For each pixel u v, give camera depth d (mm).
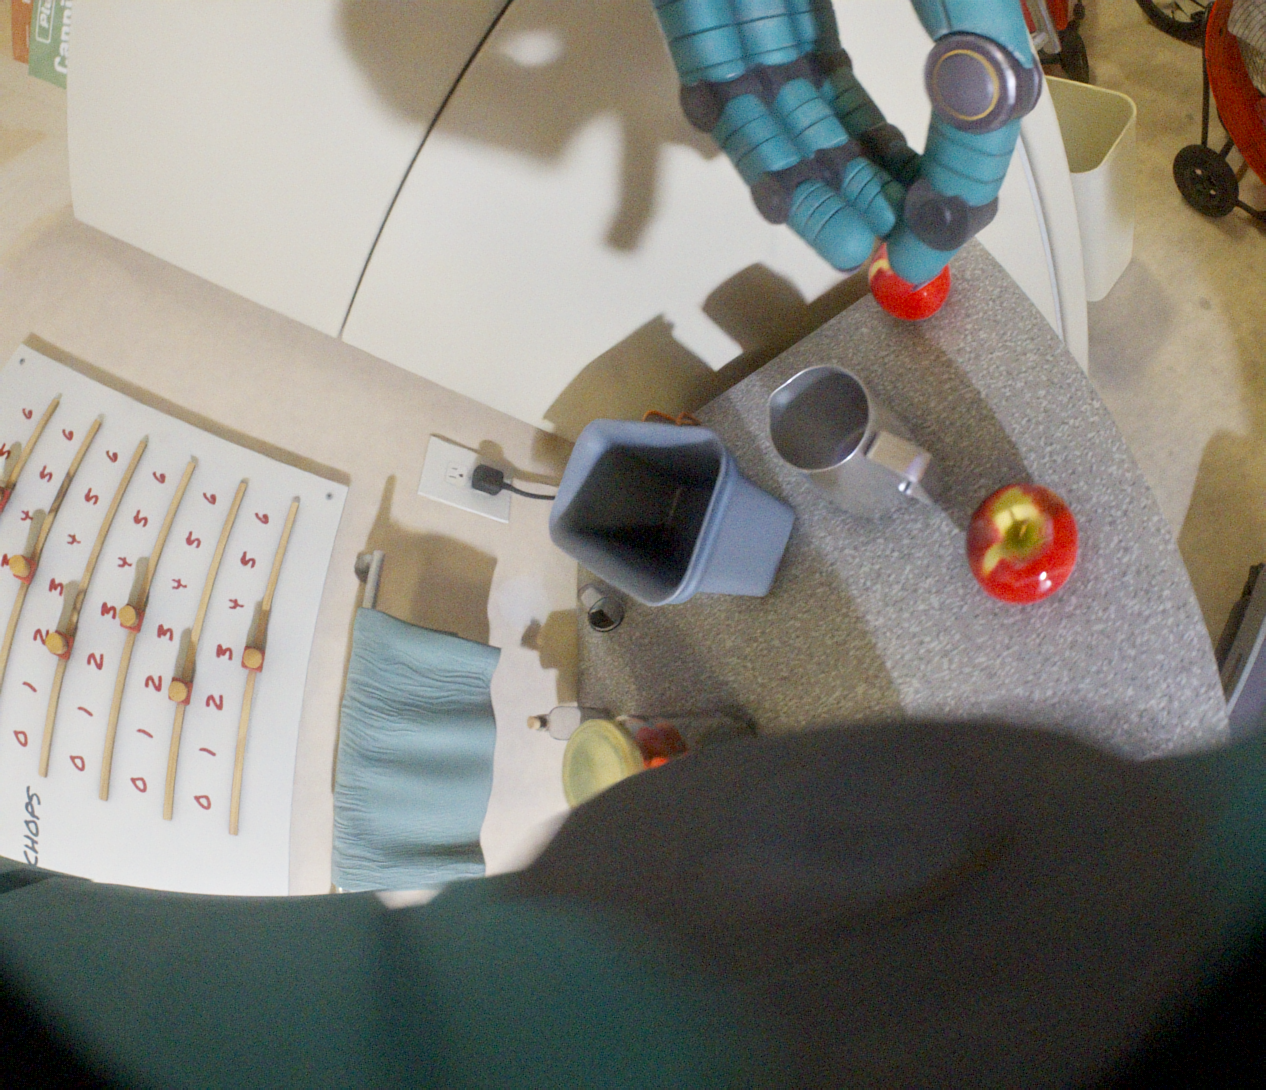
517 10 239
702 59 148
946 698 230
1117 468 184
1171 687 113
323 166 321
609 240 416
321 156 312
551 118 314
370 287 440
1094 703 150
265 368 458
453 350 527
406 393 589
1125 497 175
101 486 266
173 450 336
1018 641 207
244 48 214
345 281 429
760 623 378
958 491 279
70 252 290
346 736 303
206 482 352
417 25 238
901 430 283
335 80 260
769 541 367
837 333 420
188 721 245
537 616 566
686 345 533
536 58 272
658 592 311
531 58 272
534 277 448
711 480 411
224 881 187
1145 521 160
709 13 134
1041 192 325
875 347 379
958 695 225
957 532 270
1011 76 77
